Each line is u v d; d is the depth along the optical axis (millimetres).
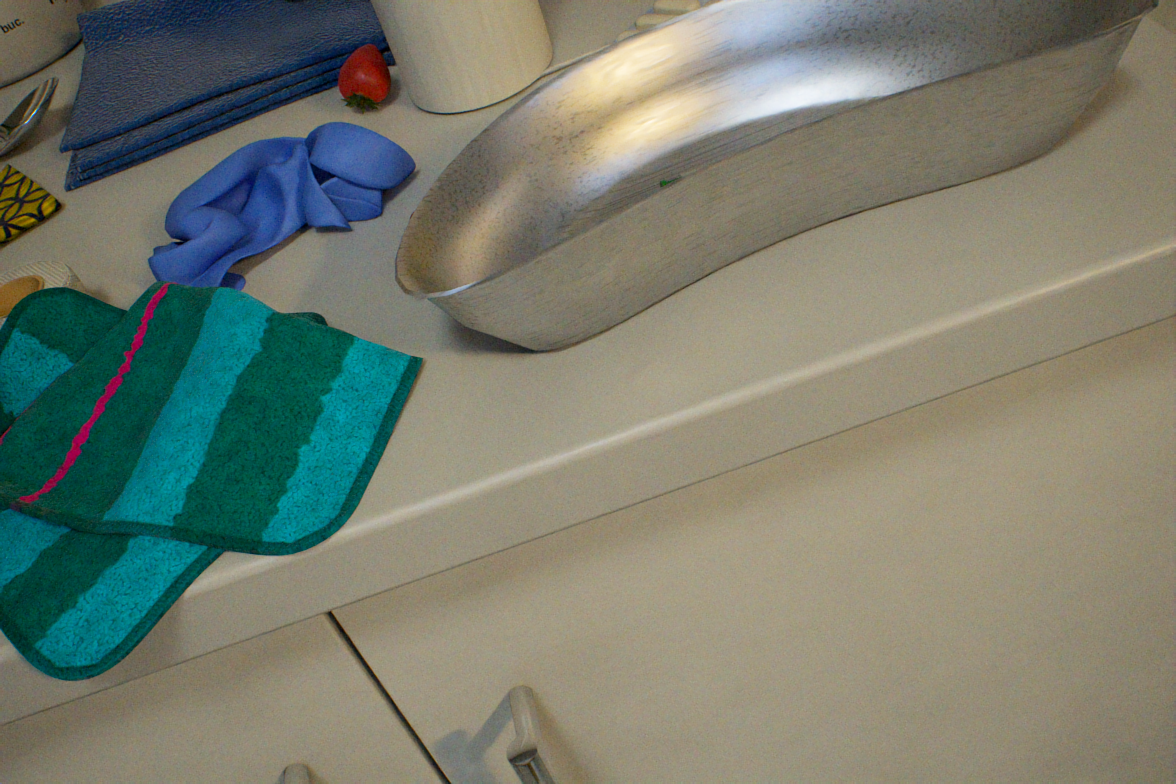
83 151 561
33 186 550
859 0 408
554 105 408
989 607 472
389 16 480
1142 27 412
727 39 421
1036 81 345
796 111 427
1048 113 355
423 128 504
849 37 416
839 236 372
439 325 395
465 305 337
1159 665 533
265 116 557
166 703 402
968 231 356
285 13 625
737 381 335
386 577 348
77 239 516
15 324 412
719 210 354
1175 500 451
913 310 337
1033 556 455
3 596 349
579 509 347
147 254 488
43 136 614
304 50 567
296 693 413
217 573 336
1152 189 348
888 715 510
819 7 413
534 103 403
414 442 354
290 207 458
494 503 338
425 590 392
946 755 545
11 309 451
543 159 409
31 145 610
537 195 406
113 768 419
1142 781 608
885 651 477
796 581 433
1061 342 345
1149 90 384
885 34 411
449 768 464
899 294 344
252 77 560
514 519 344
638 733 477
